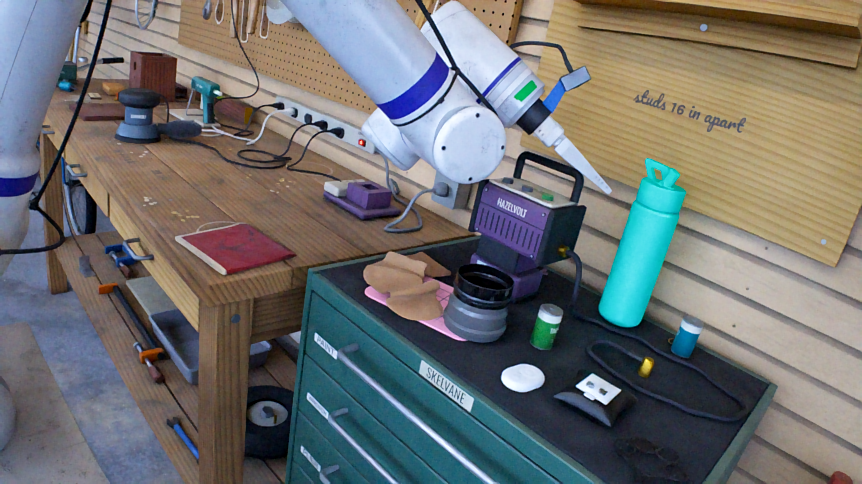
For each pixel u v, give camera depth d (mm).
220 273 827
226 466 1039
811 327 766
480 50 784
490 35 797
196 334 1760
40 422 648
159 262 1068
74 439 639
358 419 816
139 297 1874
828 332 749
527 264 892
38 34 571
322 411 885
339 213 1172
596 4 911
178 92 2088
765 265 815
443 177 1206
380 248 1039
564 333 820
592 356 758
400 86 619
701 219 876
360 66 605
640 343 834
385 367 753
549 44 799
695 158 853
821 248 732
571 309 841
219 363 933
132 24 2714
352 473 848
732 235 842
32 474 572
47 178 746
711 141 831
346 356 757
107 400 1706
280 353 1768
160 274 1073
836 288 736
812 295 766
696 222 882
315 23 574
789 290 789
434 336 742
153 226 936
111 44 3009
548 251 818
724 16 755
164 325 1742
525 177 1119
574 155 767
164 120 1650
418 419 663
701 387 740
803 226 748
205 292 799
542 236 808
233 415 1002
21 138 620
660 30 846
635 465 565
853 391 728
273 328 1018
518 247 842
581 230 1046
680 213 900
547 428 601
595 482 537
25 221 739
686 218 893
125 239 1227
